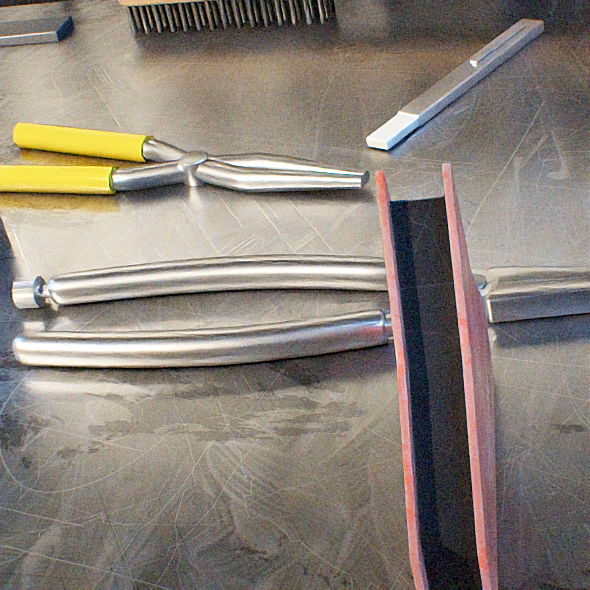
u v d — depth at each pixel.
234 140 0.608
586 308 0.438
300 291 0.486
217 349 0.448
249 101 0.642
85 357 0.463
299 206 0.542
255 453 0.411
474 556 0.324
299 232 0.524
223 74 0.678
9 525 0.404
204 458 0.414
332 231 0.519
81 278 0.502
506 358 0.428
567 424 0.394
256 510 0.388
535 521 0.362
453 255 0.321
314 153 0.581
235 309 0.484
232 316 0.481
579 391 0.406
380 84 0.630
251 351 0.446
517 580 0.345
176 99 0.662
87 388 0.459
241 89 0.657
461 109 0.590
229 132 0.616
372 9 0.715
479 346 0.361
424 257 0.326
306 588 0.358
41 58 0.750
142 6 0.741
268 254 0.514
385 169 0.555
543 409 0.402
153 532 0.389
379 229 0.513
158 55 0.719
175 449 0.420
